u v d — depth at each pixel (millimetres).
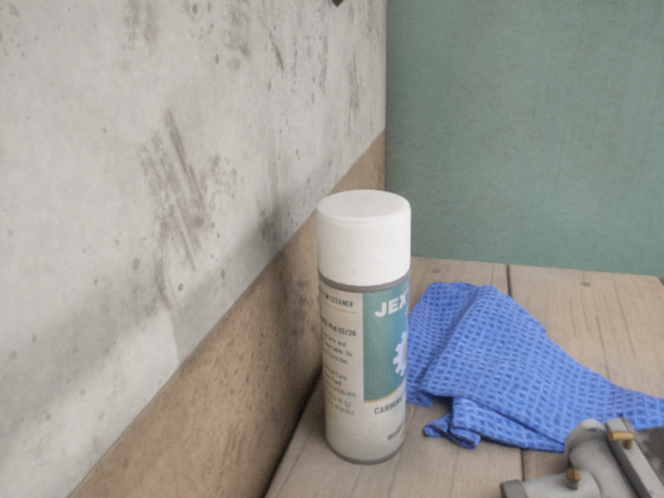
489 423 411
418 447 410
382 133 795
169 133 243
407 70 771
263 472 402
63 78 178
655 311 580
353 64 580
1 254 160
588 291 625
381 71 746
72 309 191
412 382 478
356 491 374
